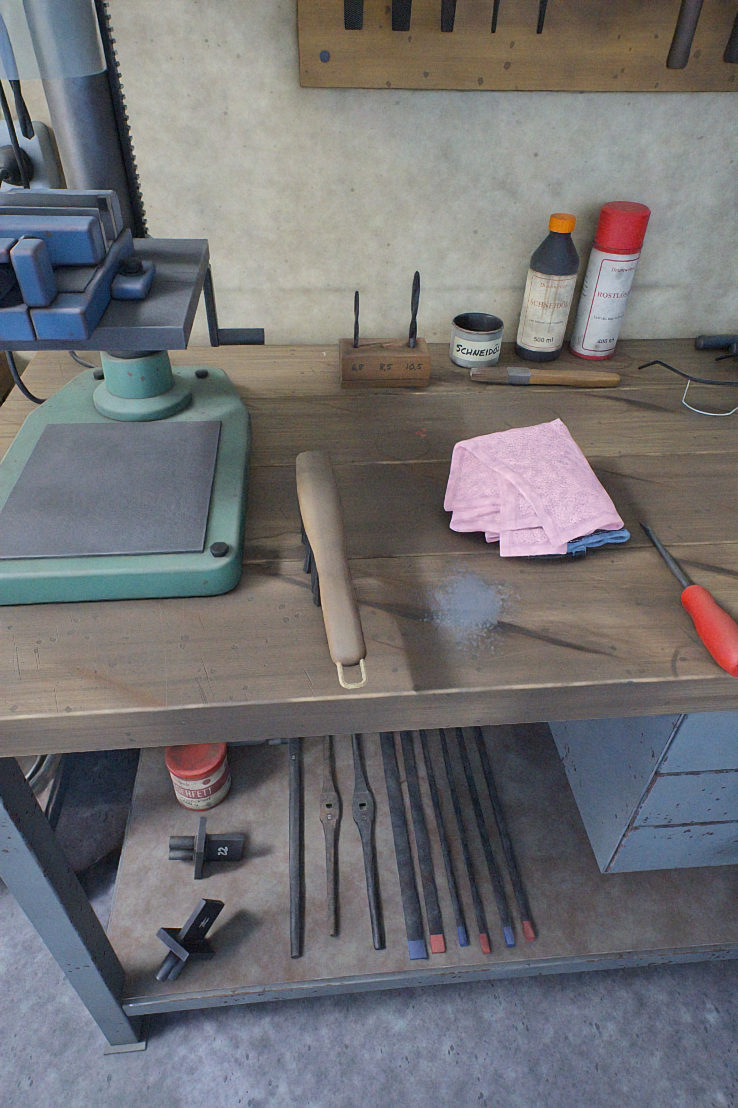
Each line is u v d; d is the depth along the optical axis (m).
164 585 0.606
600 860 0.882
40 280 0.447
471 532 0.705
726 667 0.550
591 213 0.978
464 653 0.578
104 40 0.605
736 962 1.222
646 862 0.868
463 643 0.587
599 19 0.825
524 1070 1.094
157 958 1.050
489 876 1.156
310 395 0.923
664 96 0.897
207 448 0.739
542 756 1.335
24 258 0.437
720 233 1.014
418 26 0.812
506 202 0.958
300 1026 1.129
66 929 0.832
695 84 0.876
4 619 0.595
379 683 0.551
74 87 0.606
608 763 0.844
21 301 0.465
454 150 0.912
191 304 0.540
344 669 0.561
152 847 1.179
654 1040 1.130
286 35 0.820
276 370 0.977
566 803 1.261
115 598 0.611
